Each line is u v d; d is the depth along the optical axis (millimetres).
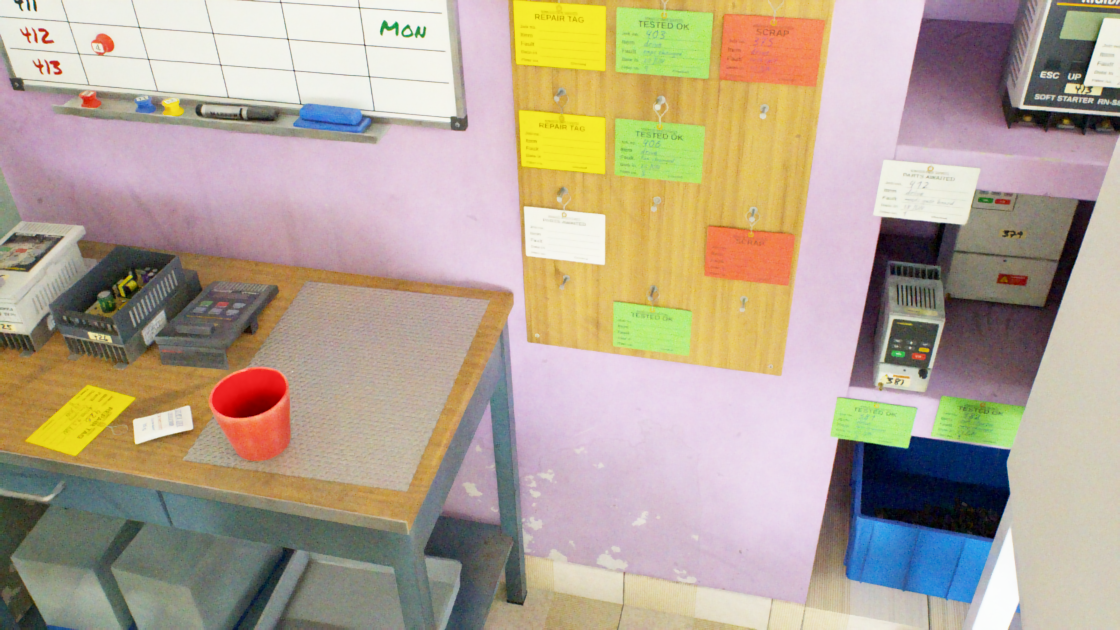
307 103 1566
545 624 2138
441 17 1450
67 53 1643
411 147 1612
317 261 1804
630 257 1614
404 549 1399
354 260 1782
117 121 1721
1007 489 2210
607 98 1458
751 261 1557
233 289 1716
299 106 1598
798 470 1830
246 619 1905
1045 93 1384
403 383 1544
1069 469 1163
